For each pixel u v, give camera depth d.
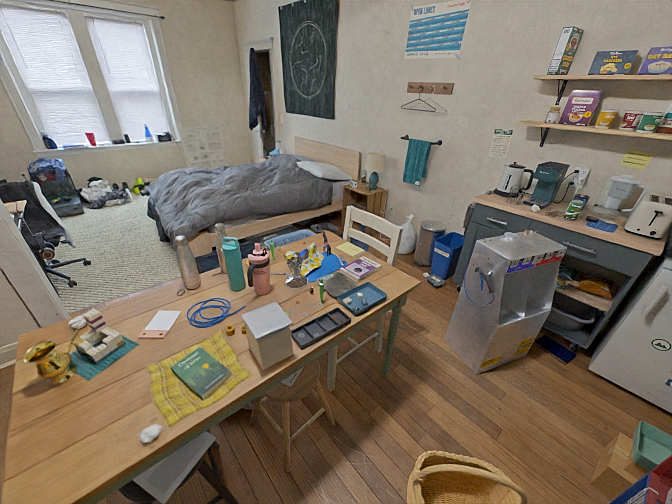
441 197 2.888
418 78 2.685
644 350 1.610
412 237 3.051
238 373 0.945
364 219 1.676
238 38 4.801
